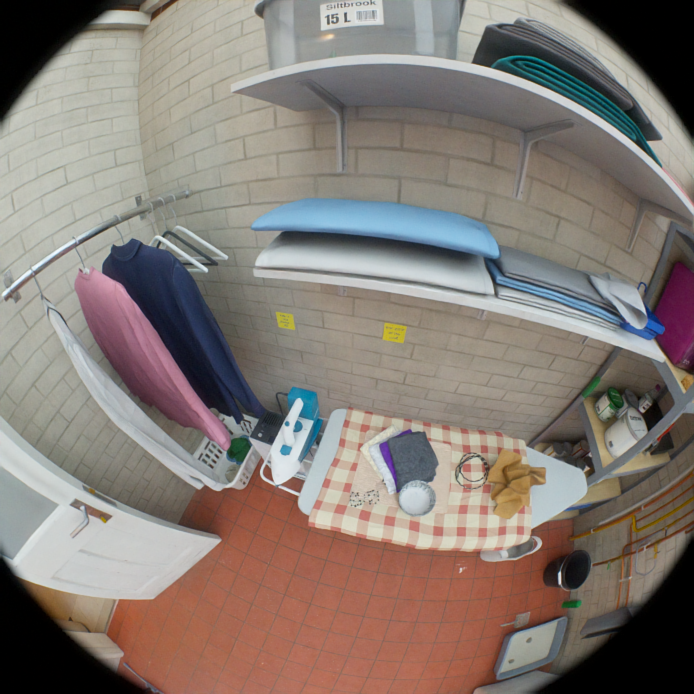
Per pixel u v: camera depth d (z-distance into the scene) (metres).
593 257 0.398
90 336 0.564
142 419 0.357
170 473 1.008
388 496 0.561
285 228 0.394
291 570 0.895
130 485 0.718
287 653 0.443
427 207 0.515
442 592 0.734
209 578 0.766
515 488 0.494
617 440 0.416
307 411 0.687
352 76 0.220
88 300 0.392
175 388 0.488
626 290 0.266
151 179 0.618
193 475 0.526
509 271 0.337
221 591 0.715
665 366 0.231
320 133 0.454
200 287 0.930
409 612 0.664
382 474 0.589
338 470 0.629
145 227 0.713
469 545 0.420
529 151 0.312
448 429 0.714
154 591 0.524
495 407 0.888
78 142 0.249
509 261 0.361
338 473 0.622
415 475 0.559
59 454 0.378
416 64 0.159
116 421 0.319
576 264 0.438
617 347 0.483
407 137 0.414
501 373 0.766
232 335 1.076
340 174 0.519
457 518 0.488
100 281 0.323
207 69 0.320
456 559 0.887
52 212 0.285
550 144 0.286
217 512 1.124
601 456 0.447
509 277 0.355
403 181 0.490
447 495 0.544
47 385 0.372
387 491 0.572
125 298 0.329
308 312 0.849
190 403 0.499
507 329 0.652
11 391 0.210
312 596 0.773
